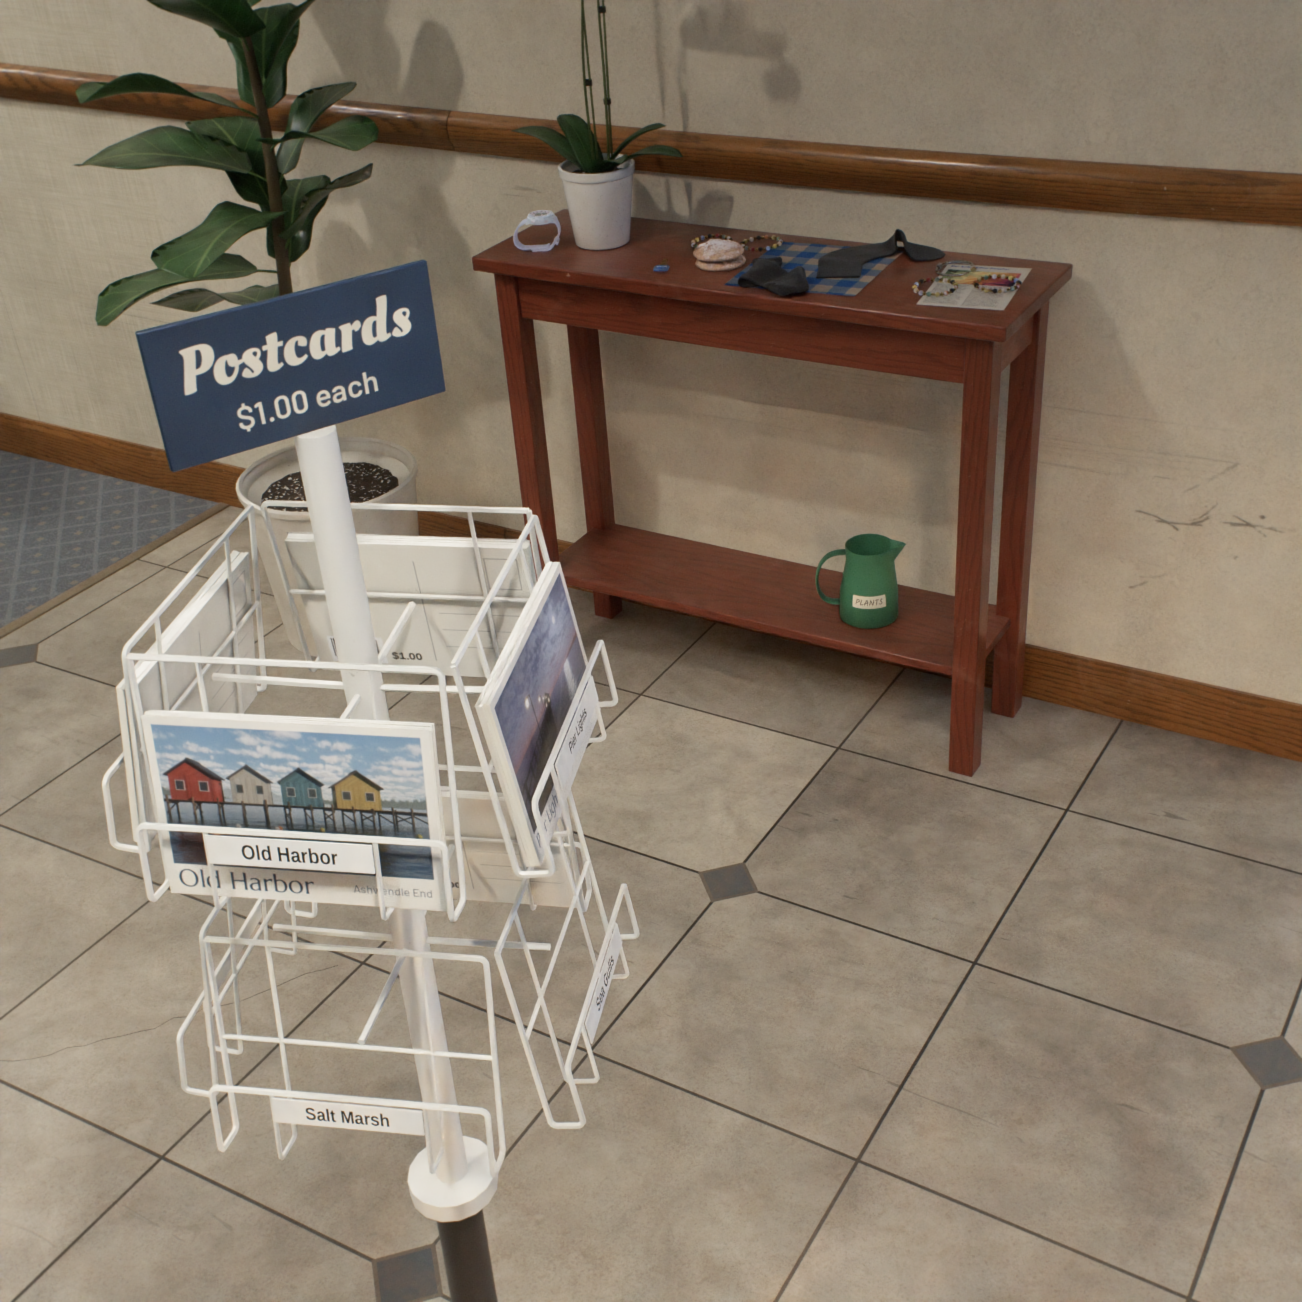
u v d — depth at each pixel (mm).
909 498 2858
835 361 2480
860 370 2785
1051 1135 2083
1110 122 2384
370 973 2416
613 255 2666
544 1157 2102
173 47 3232
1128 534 2680
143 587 3489
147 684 867
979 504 2463
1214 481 2563
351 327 822
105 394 3860
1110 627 2780
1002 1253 1942
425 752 803
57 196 3610
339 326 818
